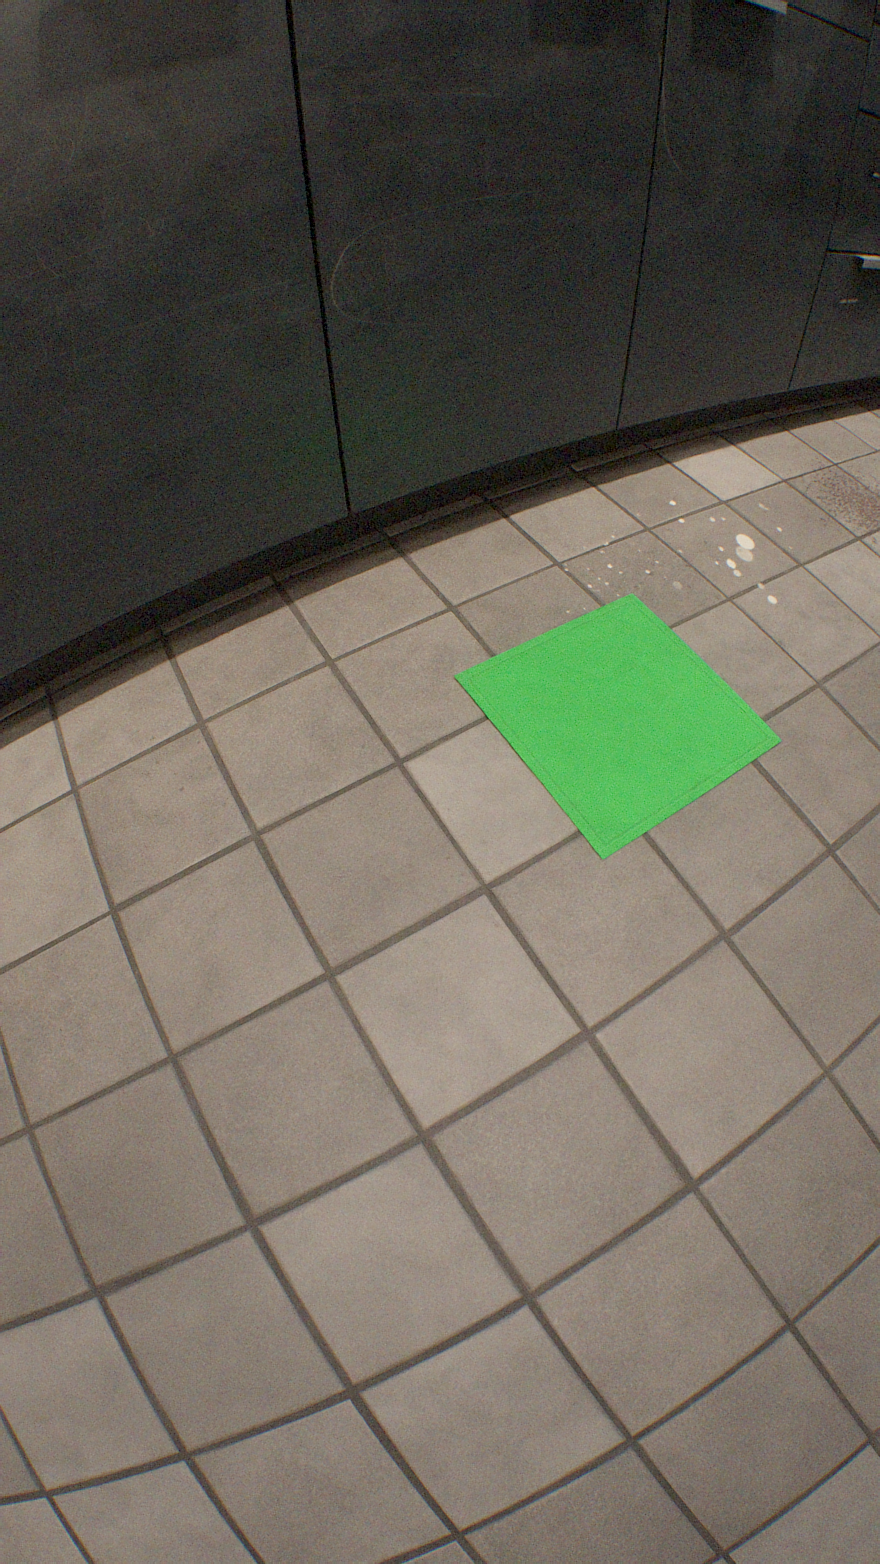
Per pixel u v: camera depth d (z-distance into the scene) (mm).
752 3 350
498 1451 367
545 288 602
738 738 686
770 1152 481
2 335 387
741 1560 288
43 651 636
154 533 612
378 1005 560
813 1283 418
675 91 439
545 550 845
